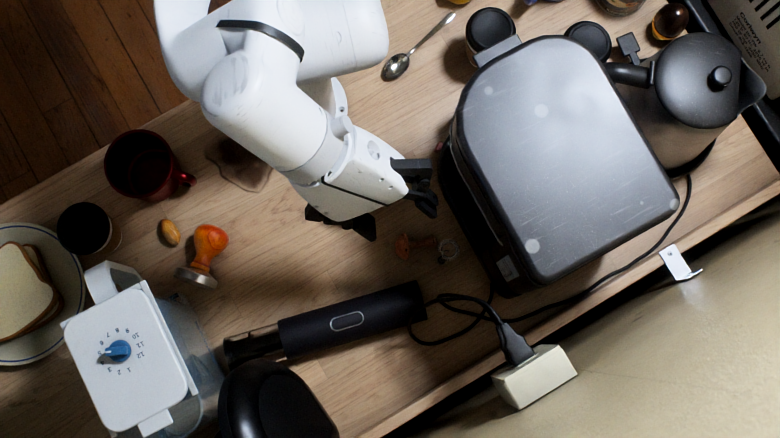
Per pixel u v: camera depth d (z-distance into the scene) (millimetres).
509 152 894
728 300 813
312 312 1129
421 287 1176
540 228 883
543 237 882
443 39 1228
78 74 2100
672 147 1085
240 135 769
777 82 1188
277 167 825
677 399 579
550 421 751
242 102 743
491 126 898
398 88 1217
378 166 870
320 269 1178
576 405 753
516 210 885
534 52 910
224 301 1169
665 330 854
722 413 493
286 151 797
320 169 830
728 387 537
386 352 1163
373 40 913
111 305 942
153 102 2094
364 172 864
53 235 1159
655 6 1241
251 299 1170
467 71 1222
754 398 486
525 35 1231
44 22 2118
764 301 717
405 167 894
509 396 907
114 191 1188
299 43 810
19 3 2124
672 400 584
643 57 1230
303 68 915
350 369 1159
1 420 1141
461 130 898
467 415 1083
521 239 881
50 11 2122
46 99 2090
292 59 794
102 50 2110
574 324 1371
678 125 1023
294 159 808
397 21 1231
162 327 943
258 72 750
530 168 892
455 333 1168
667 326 869
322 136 815
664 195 890
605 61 1128
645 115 1063
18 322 1128
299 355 1123
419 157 1203
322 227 1186
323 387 1155
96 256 1175
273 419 948
